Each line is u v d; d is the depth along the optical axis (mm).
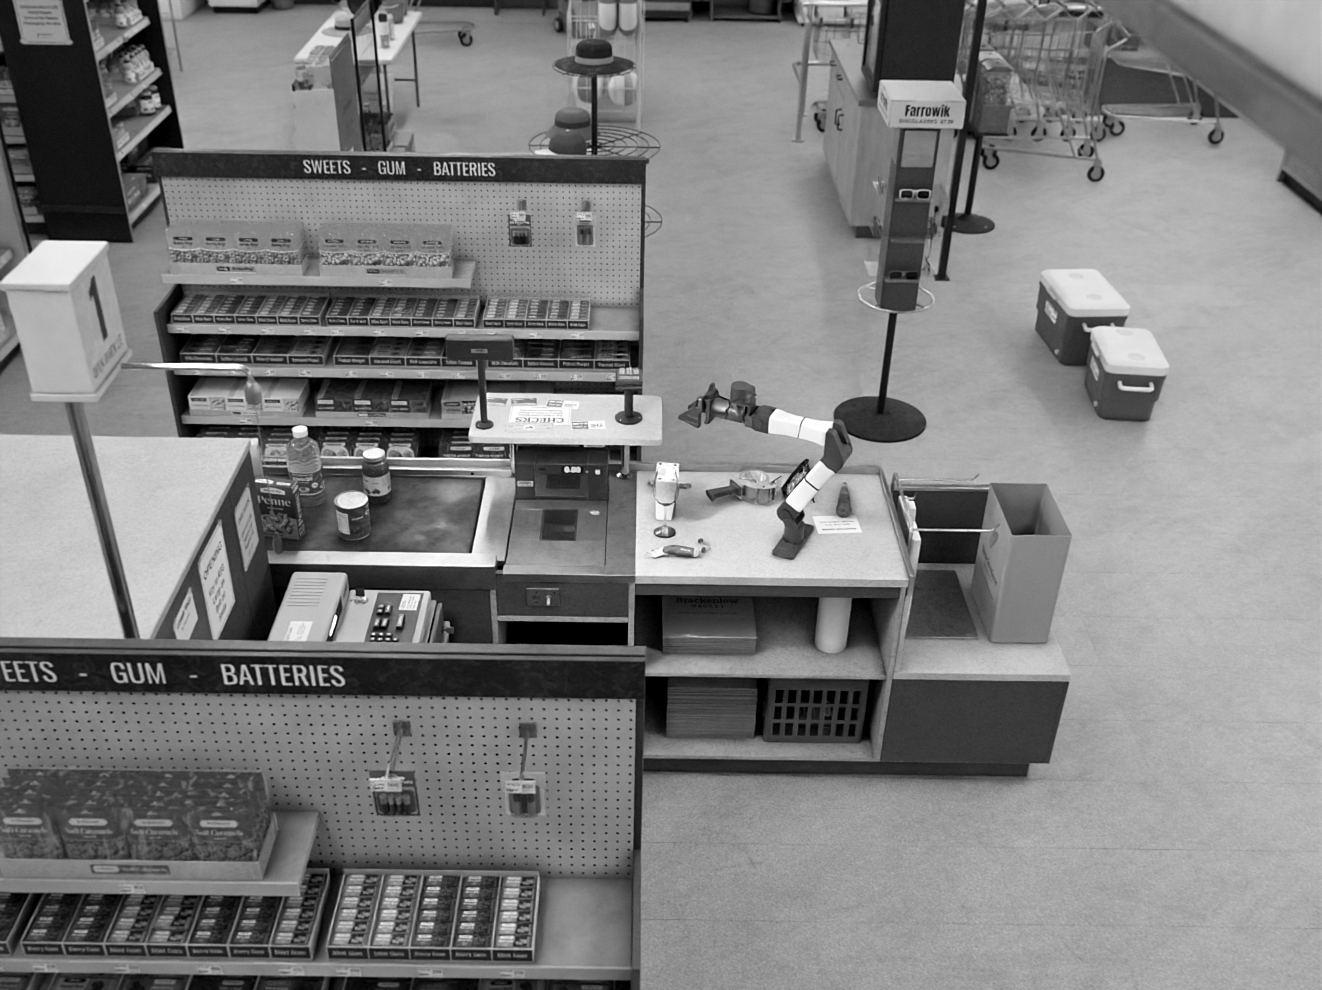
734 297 7779
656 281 7962
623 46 10360
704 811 4302
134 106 8836
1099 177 9582
